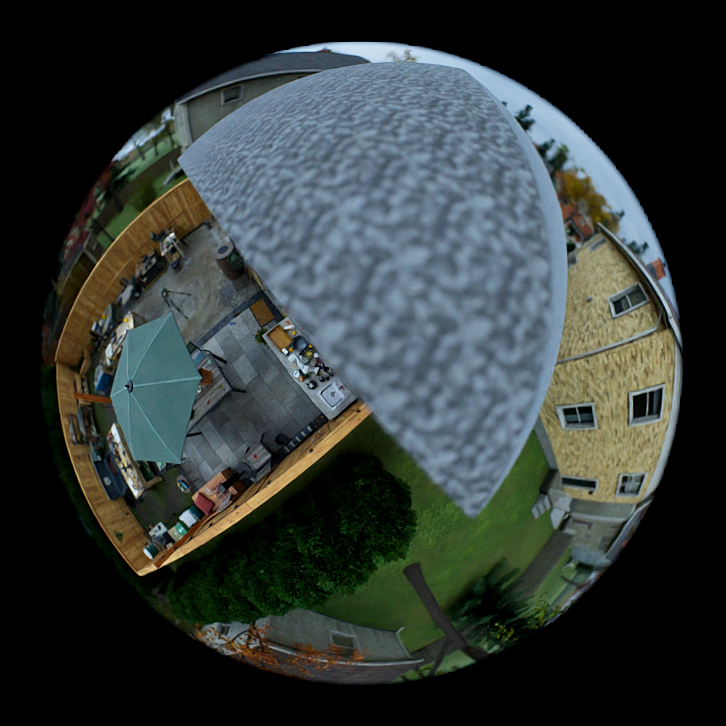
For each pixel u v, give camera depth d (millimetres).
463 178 496
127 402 1258
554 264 544
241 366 3869
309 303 739
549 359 689
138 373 1379
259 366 3954
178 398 1636
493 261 551
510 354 593
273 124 579
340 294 705
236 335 3968
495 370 617
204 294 3957
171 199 2504
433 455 725
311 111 513
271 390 3912
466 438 682
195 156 776
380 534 1590
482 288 582
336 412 3196
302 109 513
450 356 651
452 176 506
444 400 681
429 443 721
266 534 2407
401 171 551
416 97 355
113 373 2385
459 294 607
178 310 3408
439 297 626
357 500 2174
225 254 2991
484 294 584
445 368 662
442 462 721
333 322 729
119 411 1289
